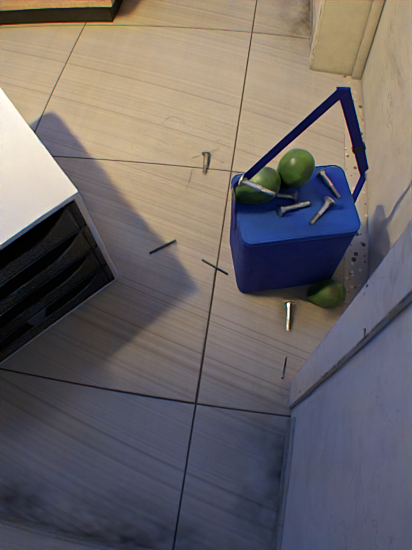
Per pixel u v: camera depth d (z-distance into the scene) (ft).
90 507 2.815
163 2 4.847
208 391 3.114
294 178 2.543
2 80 4.417
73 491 2.857
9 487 2.864
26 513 2.795
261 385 3.120
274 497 2.820
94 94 4.254
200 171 3.832
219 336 3.266
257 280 3.141
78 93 4.271
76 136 4.044
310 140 3.946
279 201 2.728
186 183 3.787
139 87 4.267
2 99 2.703
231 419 3.032
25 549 2.115
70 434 3.009
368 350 1.451
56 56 4.522
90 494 2.849
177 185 3.782
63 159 3.938
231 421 3.027
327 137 3.958
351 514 1.315
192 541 2.721
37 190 2.399
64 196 2.376
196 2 4.827
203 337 3.264
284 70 4.316
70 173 3.872
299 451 2.472
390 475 1.063
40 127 4.112
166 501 2.828
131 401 3.095
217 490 2.849
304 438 2.384
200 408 3.067
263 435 2.983
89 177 3.846
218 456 2.937
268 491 2.836
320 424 2.032
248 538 2.720
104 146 3.981
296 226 2.663
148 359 3.211
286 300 3.360
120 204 3.725
